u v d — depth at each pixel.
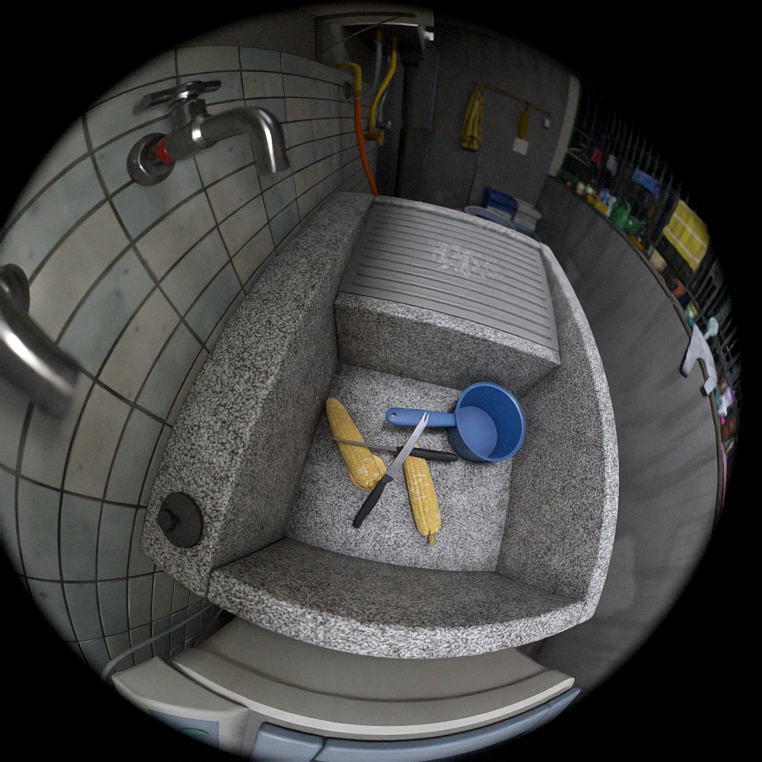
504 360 0.365
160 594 0.157
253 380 0.222
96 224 0.066
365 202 0.415
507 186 1.600
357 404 0.481
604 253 0.800
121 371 0.136
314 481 0.413
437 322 0.346
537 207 1.597
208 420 0.203
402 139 1.032
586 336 0.260
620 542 0.434
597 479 0.182
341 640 0.118
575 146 1.192
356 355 0.481
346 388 0.496
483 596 0.193
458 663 0.169
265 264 0.317
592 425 0.219
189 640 0.177
